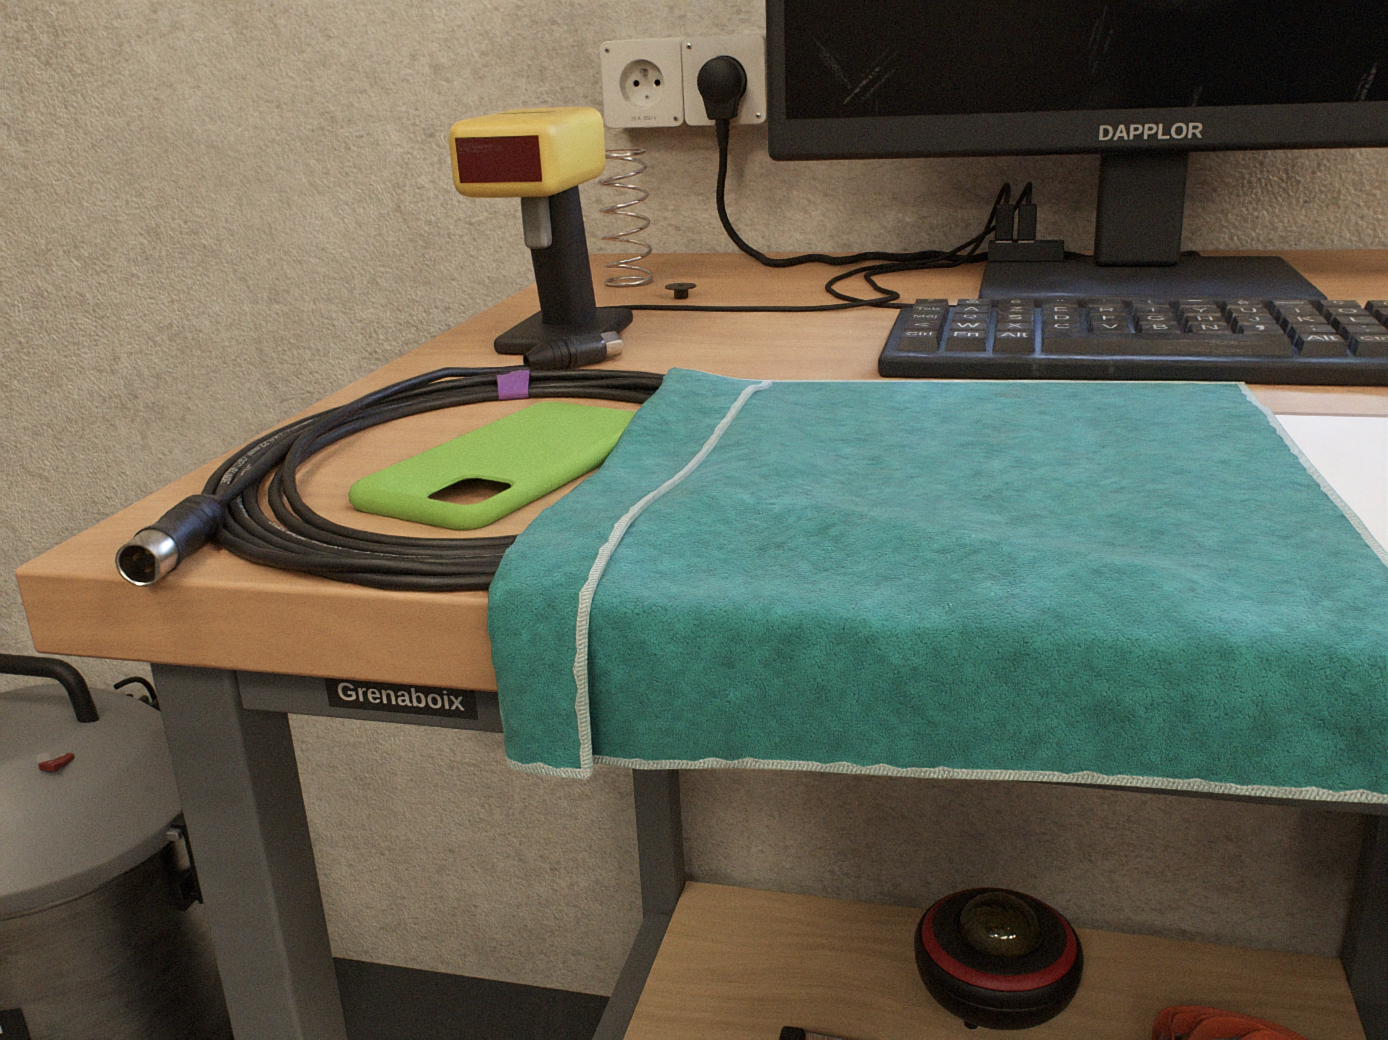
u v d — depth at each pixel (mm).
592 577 470
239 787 579
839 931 1309
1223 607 426
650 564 484
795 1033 1114
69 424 1435
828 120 930
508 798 1475
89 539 553
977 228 1117
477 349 852
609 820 1451
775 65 926
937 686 433
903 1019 1190
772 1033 1182
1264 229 1061
